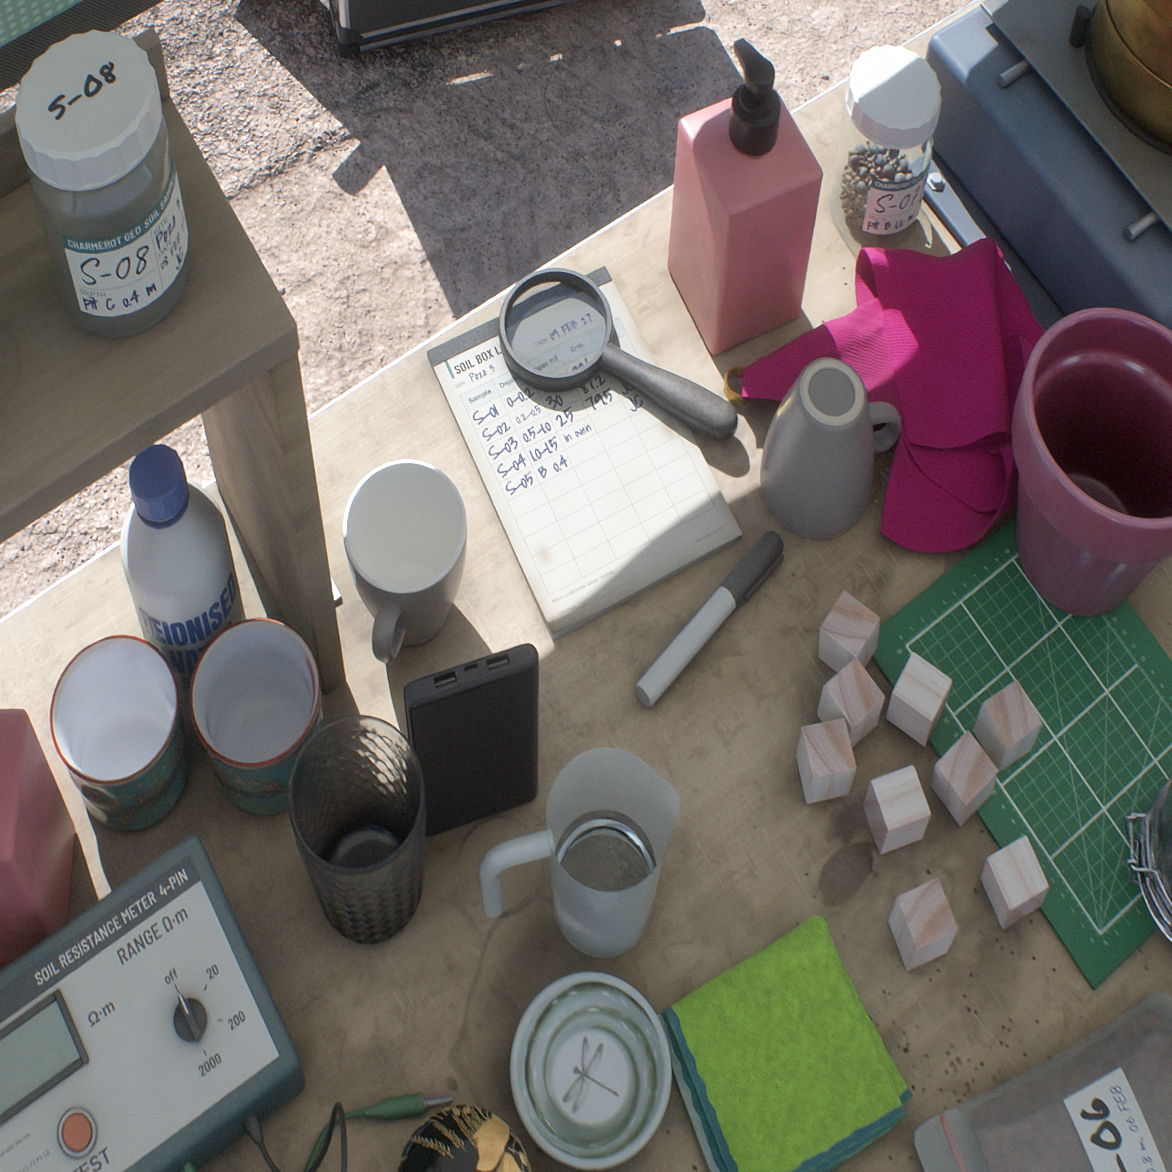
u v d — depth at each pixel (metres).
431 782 1.009
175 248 0.830
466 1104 0.987
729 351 1.226
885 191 1.223
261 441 0.957
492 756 1.011
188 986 0.953
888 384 1.211
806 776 1.064
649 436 1.186
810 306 1.246
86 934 0.951
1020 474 1.066
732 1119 0.968
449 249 2.305
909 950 1.014
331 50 2.465
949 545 1.149
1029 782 1.079
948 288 1.217
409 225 2.322
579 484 1.167
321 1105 0.984
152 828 1.057
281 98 2.423
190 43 2.471
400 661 1.112
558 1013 0.999
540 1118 0.971
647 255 1.263
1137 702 1.105
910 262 1.221
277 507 0.990
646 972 1.024
